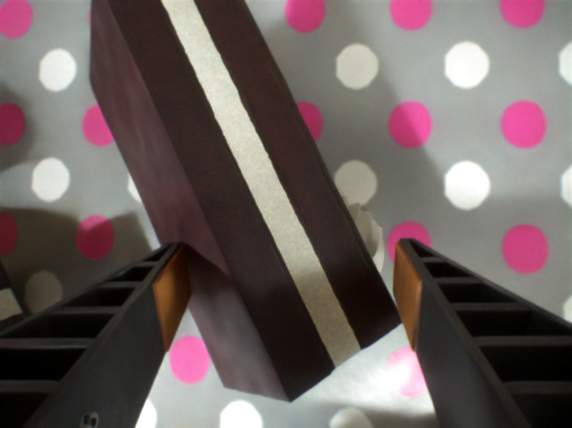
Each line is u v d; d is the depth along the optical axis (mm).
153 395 161
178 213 113
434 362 83
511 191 154
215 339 124
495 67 158
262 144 110
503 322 78
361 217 131
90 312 82
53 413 57
